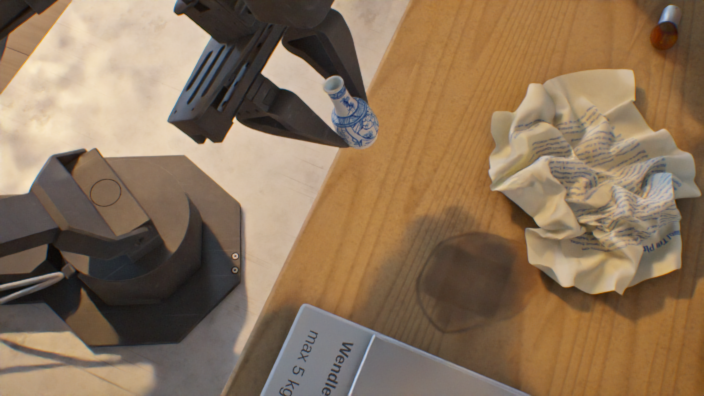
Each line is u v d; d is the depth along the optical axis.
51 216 0.627
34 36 1.544
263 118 0.517
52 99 0.869
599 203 0.599
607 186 0.603
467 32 0.684
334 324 0.542
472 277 0.590
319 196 0.615
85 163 0.683
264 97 0.481
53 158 0.666
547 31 0.688
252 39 0.457
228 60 0.464
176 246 0.716
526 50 0.679
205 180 0.824
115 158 0.831
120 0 0.927
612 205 0.599
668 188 0.582
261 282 0.789
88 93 0.873
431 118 0.648
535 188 0.595
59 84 0.877
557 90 0.634
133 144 0.849
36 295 0.767
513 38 0.683
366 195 0.617
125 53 0.897
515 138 0.612
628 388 0.561
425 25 0.686
